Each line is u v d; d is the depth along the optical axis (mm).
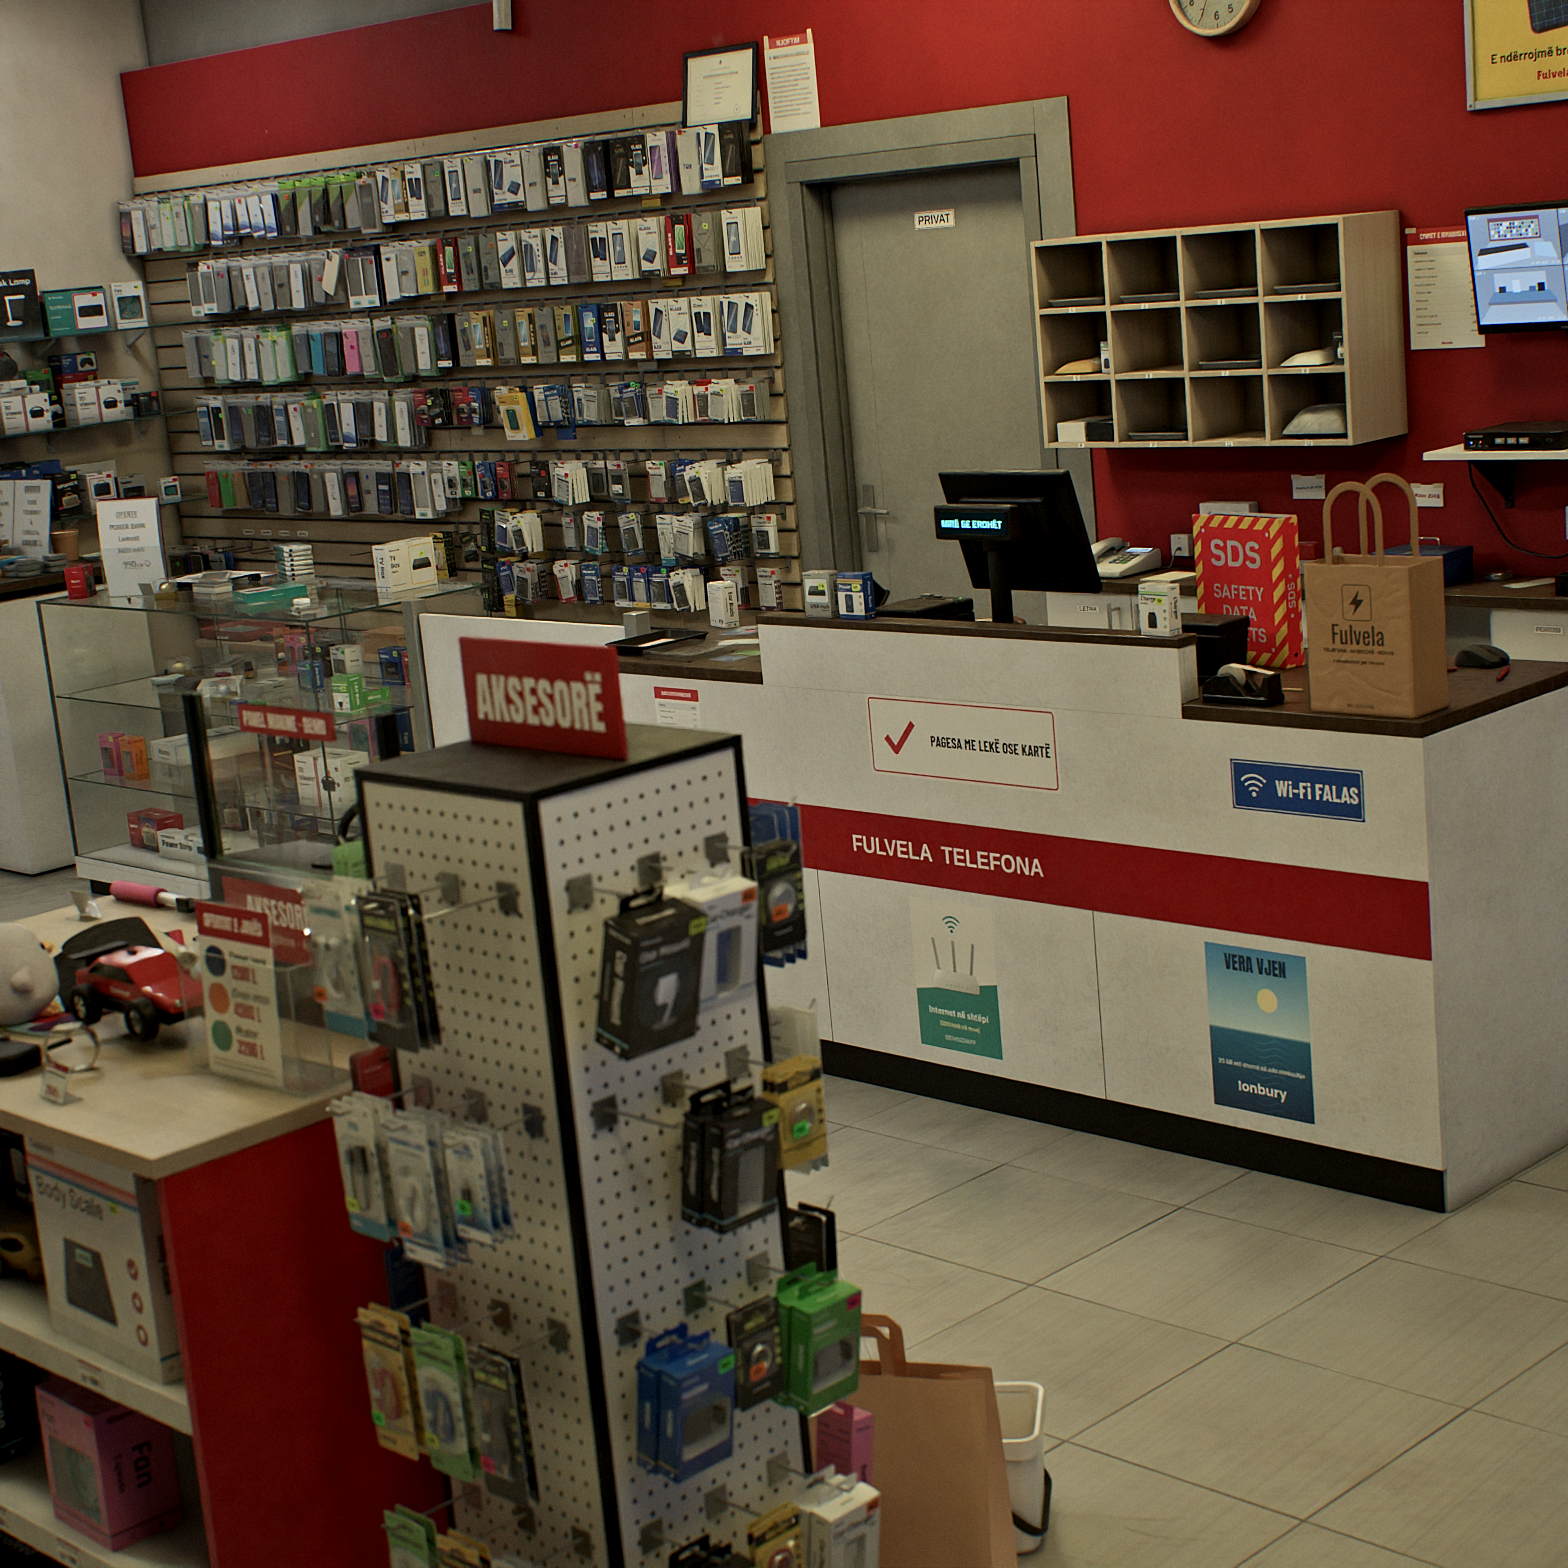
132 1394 3164
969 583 8233
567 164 8814
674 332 8617
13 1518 3470
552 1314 2865
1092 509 7692
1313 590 5018
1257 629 5578
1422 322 6813
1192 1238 5088
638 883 2819
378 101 9631
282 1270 3113
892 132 7930
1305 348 6988
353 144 9787
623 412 8800
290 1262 3120
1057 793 5548
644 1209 2864
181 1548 3328
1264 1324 4684
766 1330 2873
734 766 2902
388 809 2885
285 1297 3119
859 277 8291
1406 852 4970
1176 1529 4003
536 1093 2802
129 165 10828
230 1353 3073
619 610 9249
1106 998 5572
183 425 10945
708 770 2875
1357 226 6676
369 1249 3198
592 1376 2834
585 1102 2793
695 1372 2767
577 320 8970
